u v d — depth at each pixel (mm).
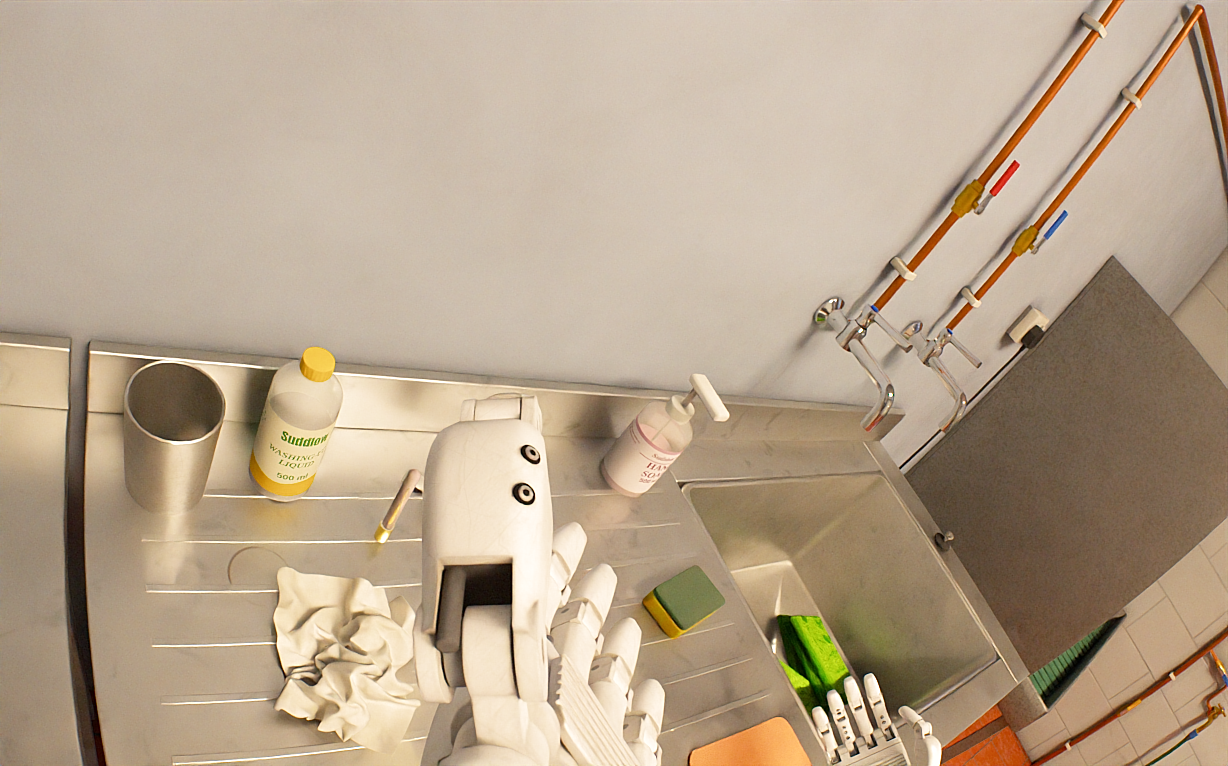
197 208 558
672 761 718
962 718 1011
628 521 968
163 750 456
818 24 679
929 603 1339
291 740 532
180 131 499
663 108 694
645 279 877
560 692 120
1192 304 2152
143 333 621
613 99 663
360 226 654
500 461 110
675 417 940
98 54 415
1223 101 1095
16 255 489
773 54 690
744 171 804
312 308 700
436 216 684
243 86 499
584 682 138
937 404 1627
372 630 612
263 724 528
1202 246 1842
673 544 981
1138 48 909
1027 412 1646
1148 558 1340
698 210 823
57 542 518
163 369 599
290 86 519
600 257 818
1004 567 1647
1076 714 2331
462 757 88
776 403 1228
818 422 1345
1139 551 1361
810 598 1568
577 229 772
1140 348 1410
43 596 476
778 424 1277
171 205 543
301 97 531
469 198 684
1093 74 916
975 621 1253
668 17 614
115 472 606
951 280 1201
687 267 891
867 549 1472
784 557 1599
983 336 1454
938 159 927
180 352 649
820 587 1553
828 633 1512
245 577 620
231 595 598
